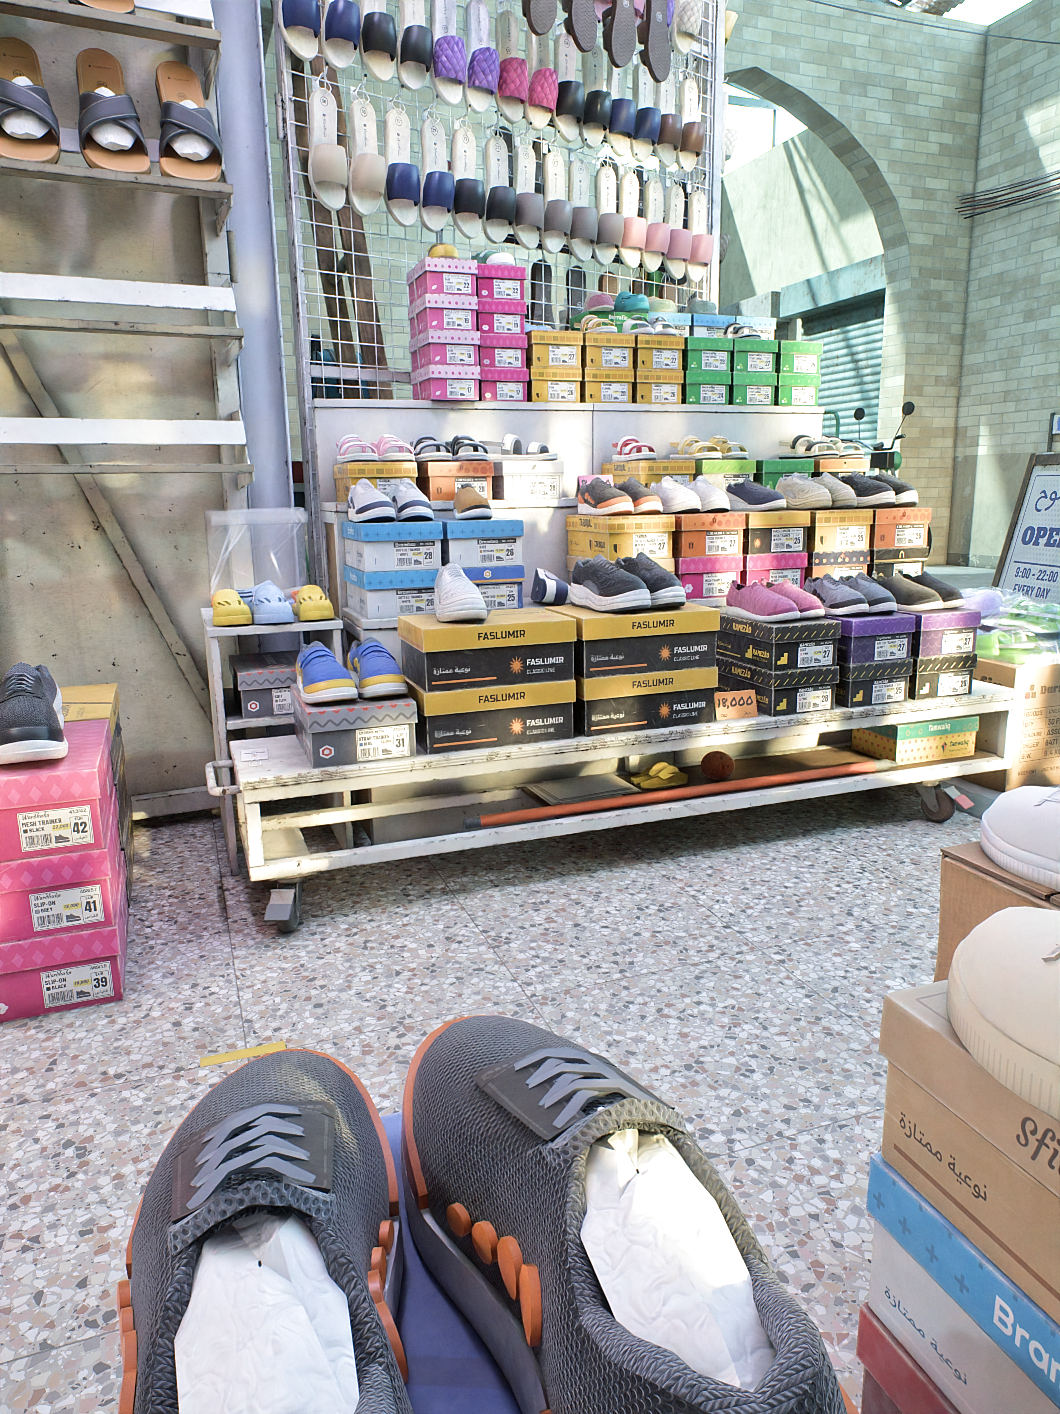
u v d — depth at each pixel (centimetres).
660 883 181.4
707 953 154.0
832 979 145.3
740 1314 24.8
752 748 223.5
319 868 163.7
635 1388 22.4
